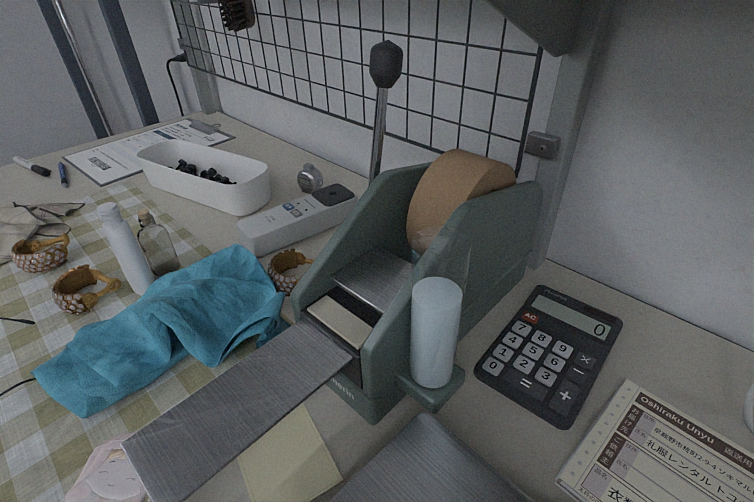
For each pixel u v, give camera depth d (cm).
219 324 50.4
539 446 39.8
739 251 45.8
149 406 44.2
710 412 42.1
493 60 56.3
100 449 37.6
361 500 30.7
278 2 82.9
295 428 41.8
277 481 37.8
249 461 39.3
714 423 41.2
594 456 37.5
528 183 47.3
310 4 76.7
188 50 109.1
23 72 174.6
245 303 53.5
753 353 47.8
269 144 100.6
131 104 184.2
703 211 46.6
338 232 42.3
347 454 39.7
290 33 84.4
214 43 108.2
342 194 71.0
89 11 169.4
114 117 204.8
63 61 170.9
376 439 40.8
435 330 34.4
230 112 118.9
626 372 46.2
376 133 44.1
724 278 48.0
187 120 114.8
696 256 49.1
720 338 49.7
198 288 50.1
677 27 41.3
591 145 52.1
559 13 39.3
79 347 45.9
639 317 52.7
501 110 58.7
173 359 47.7
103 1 108.3
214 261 55.4
